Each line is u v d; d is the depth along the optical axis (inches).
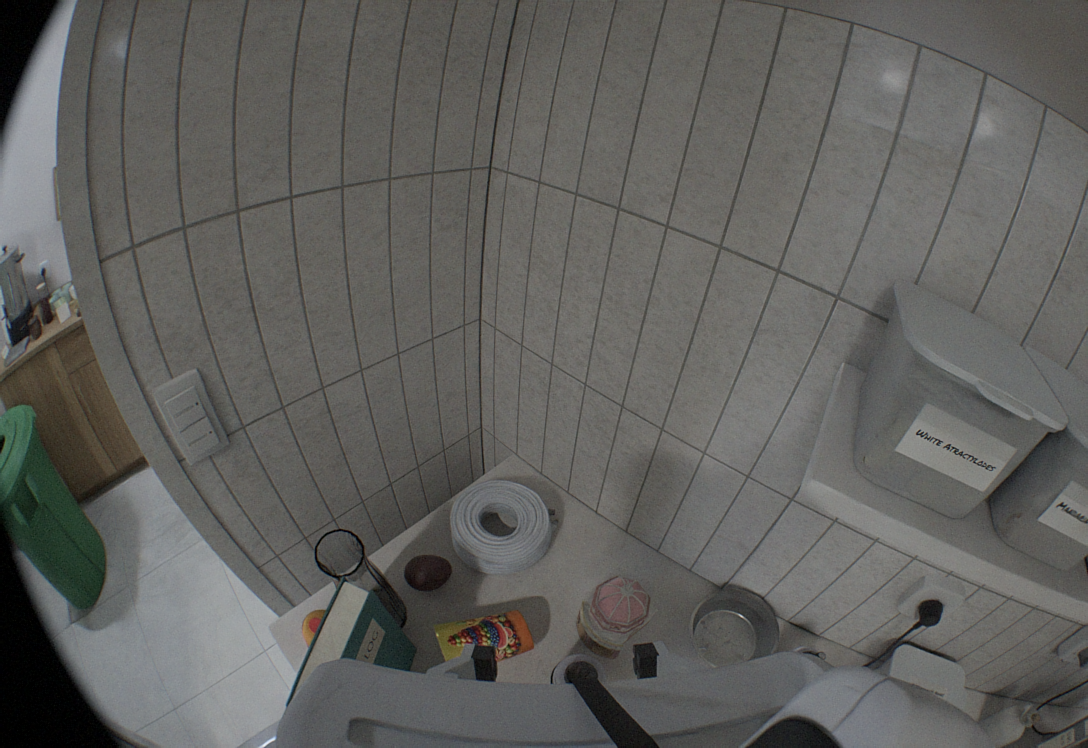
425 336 24.10
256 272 12.91
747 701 4.01
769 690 4.21
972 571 7.91
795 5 12.12
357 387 20.57
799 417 18.05
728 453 20.79
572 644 19.57
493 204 23.71
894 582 17.76
